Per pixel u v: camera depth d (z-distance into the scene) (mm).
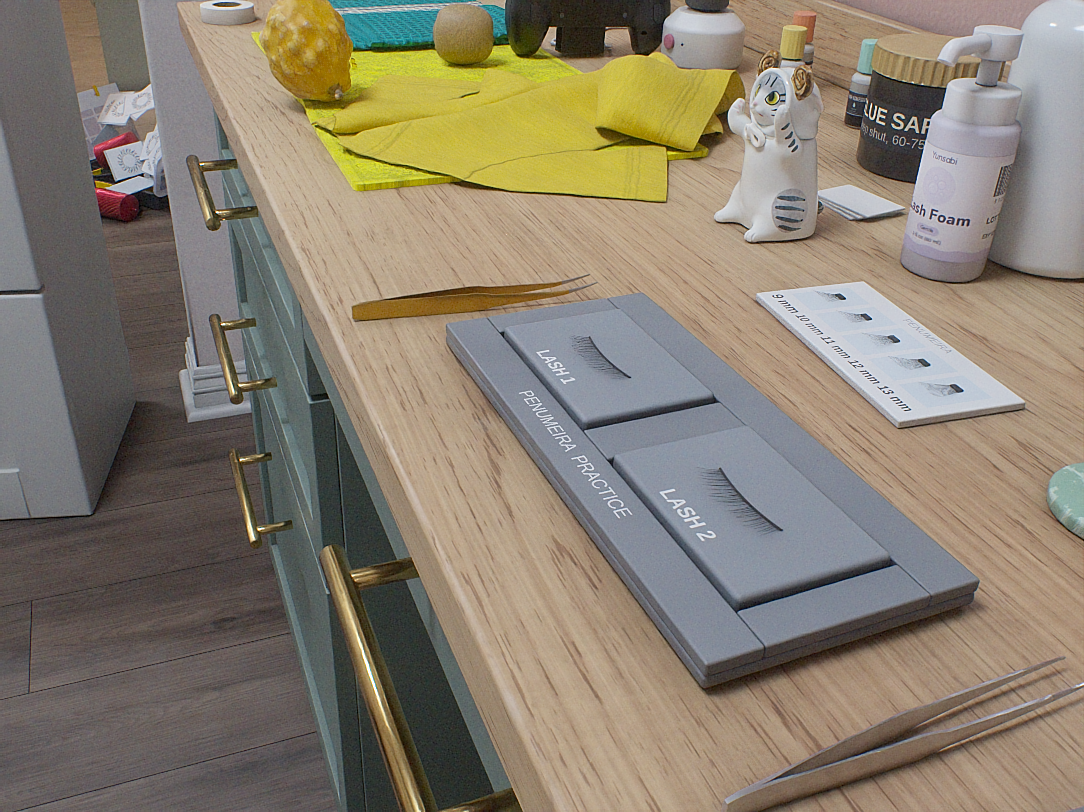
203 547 1572
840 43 857
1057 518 360
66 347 1533
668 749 270
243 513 1049
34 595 1469
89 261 1664
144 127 3343
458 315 480
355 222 574
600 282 517
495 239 560
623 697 285
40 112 1460
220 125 1104
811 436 380
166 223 2660
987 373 442
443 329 468
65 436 1546
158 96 1610
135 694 1321
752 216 574
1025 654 304
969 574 316
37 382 1496
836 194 627
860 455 392
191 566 1534
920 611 310
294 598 1264
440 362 442
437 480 368
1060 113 500
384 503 534
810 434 403
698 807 255
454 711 974
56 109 1530
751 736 275
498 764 395
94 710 1296
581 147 680
